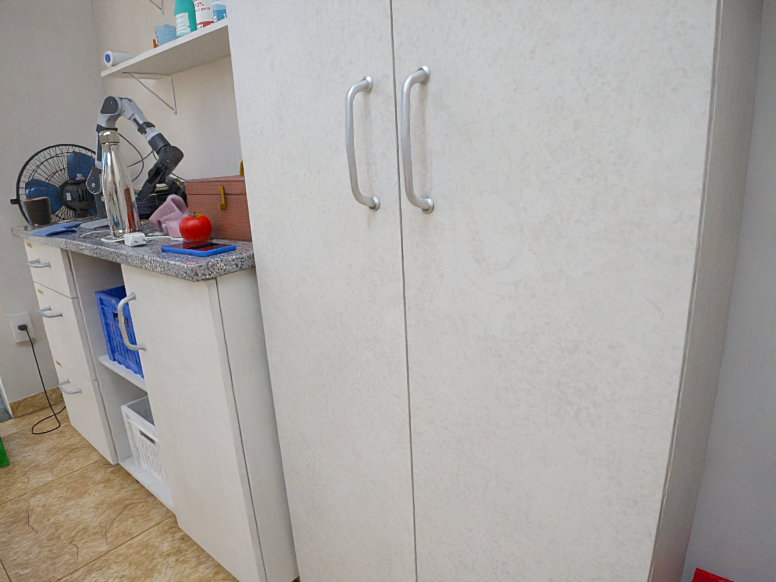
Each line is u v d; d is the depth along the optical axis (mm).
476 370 654
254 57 786
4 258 2070
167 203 1283
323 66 695
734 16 470
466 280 629
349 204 729
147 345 1143
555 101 502
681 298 470
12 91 1997
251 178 869
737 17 489
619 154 475
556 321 563
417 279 681
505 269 589
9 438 2005
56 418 2118
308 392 917
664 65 430
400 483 812
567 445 592
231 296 922
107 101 1580
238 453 986
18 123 2034
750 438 887
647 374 510
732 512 937
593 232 511
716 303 655
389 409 784
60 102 2146
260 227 887
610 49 456
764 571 920
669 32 421
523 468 643
